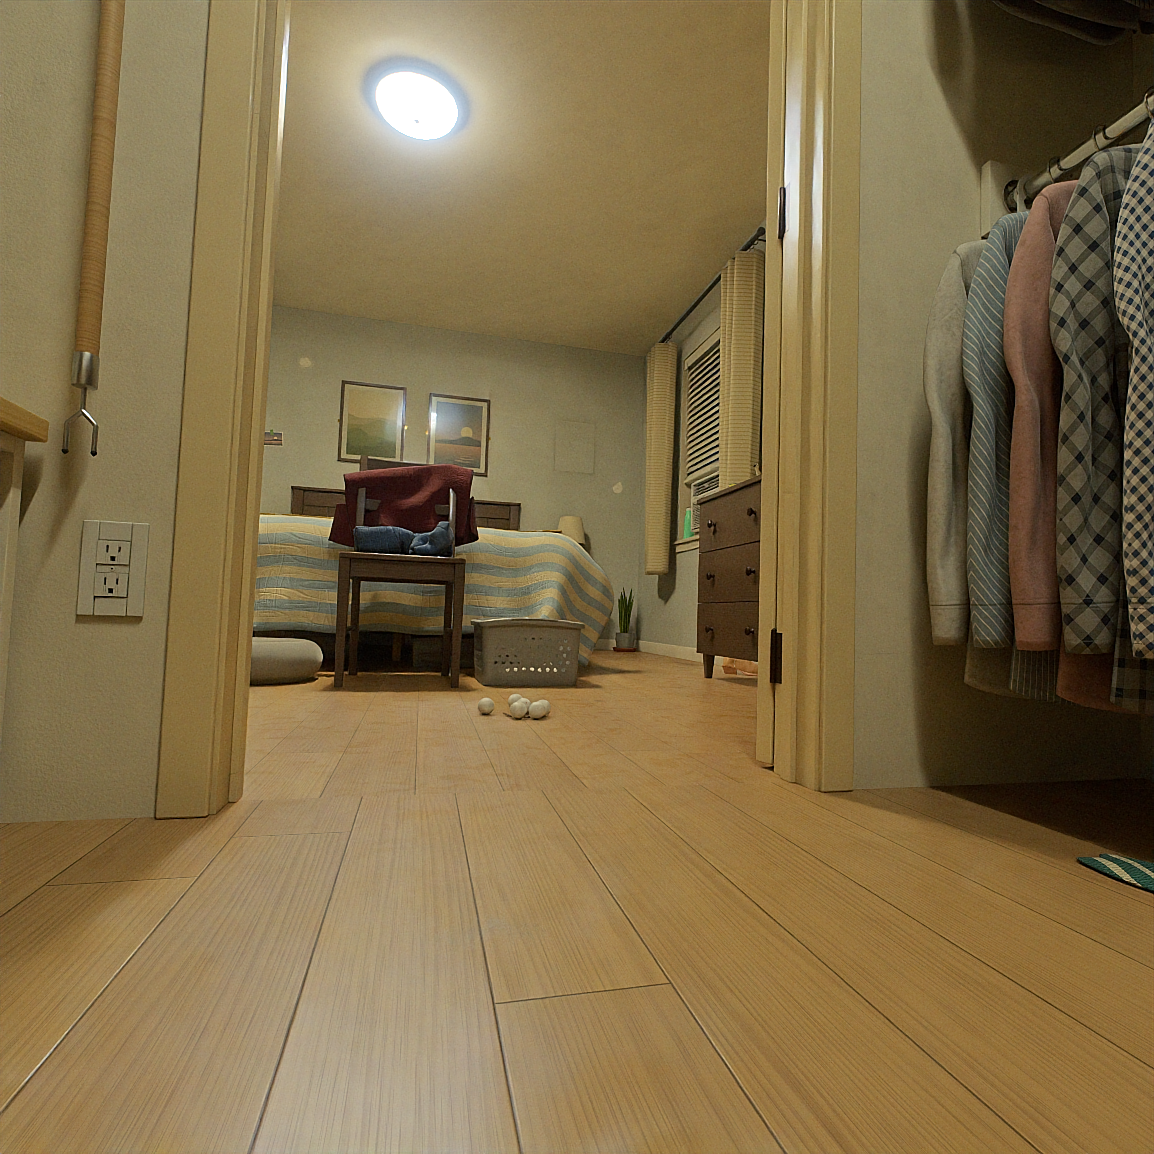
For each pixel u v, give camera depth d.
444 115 2.762
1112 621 0.750
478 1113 0.339
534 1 2.306
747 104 2.734
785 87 1.214
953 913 0.595
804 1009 0.439
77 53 0.803
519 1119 0.335
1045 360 0.830
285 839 0.728
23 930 0.510
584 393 5.257
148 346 0.809
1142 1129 0.343
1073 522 0.766
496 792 0.947
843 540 1.033
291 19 2.409
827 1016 0.432
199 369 0.811
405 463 2.672
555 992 0.450
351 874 0.638
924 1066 0.386
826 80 1.078
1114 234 0.793
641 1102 0.350
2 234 0.775
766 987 0.464
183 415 0.804
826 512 1.028
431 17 2.382
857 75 1.078
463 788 0.963
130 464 0.799
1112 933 0.566
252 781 0.963
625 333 4.975
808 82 1.123
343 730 1.389
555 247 3.843
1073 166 1.036
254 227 0.855
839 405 1.042
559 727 1.515
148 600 0.797
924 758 1.068
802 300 1.107
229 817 0.796
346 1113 0.336
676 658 4.349
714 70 2.570
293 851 0.693
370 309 4.716
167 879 0.612
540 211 3.505
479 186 3.316
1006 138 1.169
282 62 0.916
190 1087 0.350
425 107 2.706
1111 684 0.829
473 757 1.171
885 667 1.057
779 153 1.206
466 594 2.798
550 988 0.454
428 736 1.354
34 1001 0.420
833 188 1.056
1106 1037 0.420
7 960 0.467
